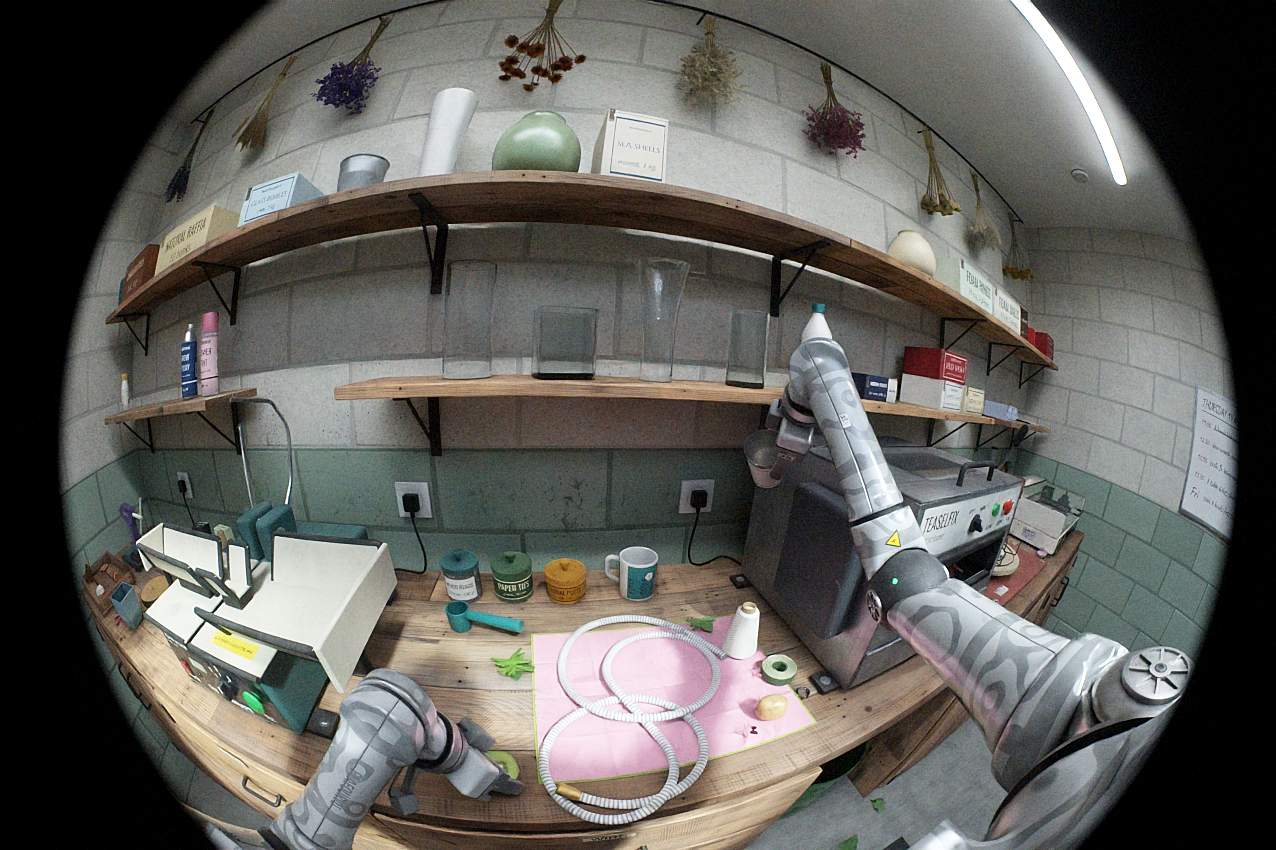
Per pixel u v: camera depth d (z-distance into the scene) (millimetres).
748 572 830
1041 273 1058
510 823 255
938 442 1120
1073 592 891
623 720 427
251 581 303
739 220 580
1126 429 645
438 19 366
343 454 661
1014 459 1406
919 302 870
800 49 612
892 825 586
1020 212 957
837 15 392
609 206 560
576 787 326
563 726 416
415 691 224
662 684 526
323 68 296
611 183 475
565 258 690
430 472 730
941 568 279
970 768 675
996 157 692
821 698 477
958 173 871
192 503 504
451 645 547
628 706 457
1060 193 580
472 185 431
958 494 418
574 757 373
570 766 358
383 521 723
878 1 259
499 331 696
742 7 470
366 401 652
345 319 592
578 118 598
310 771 195
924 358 836
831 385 392
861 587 483
